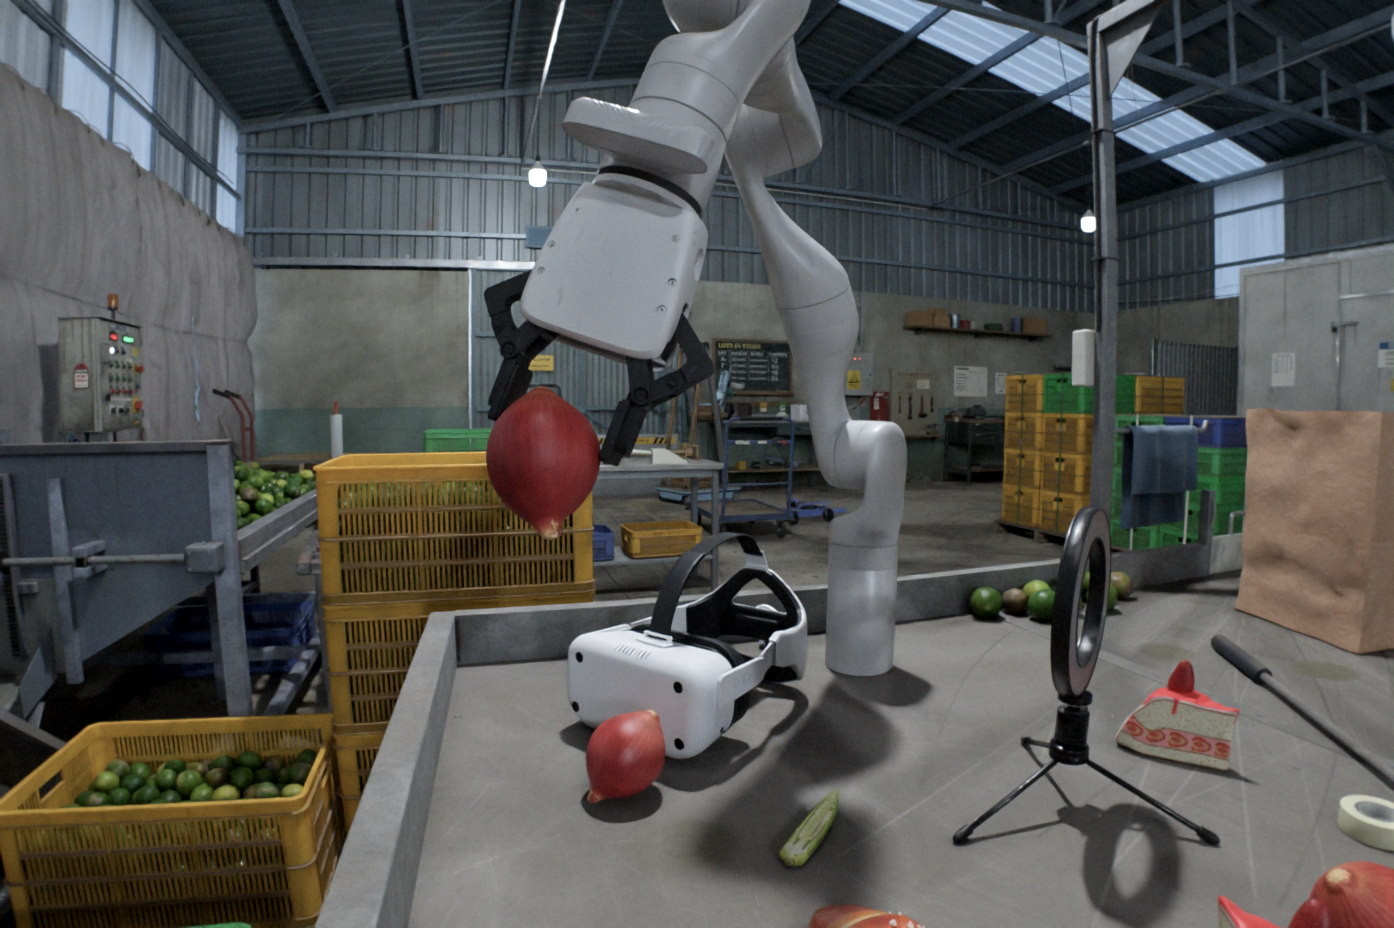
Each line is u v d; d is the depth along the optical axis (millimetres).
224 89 6452
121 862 1180
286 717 1613
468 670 926
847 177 9256
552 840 550
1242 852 489
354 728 1482
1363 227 6998
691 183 434
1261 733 683
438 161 7897
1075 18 6480
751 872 510
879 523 891
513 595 1563
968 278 10120
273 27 5640
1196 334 9061
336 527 1446
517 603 1571
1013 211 10278
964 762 671
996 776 640
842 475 916
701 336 8847
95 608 1548
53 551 1493
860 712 800
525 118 8145
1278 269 5719
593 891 486
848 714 796
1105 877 478
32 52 3452
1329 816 523
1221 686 815
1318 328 5409
